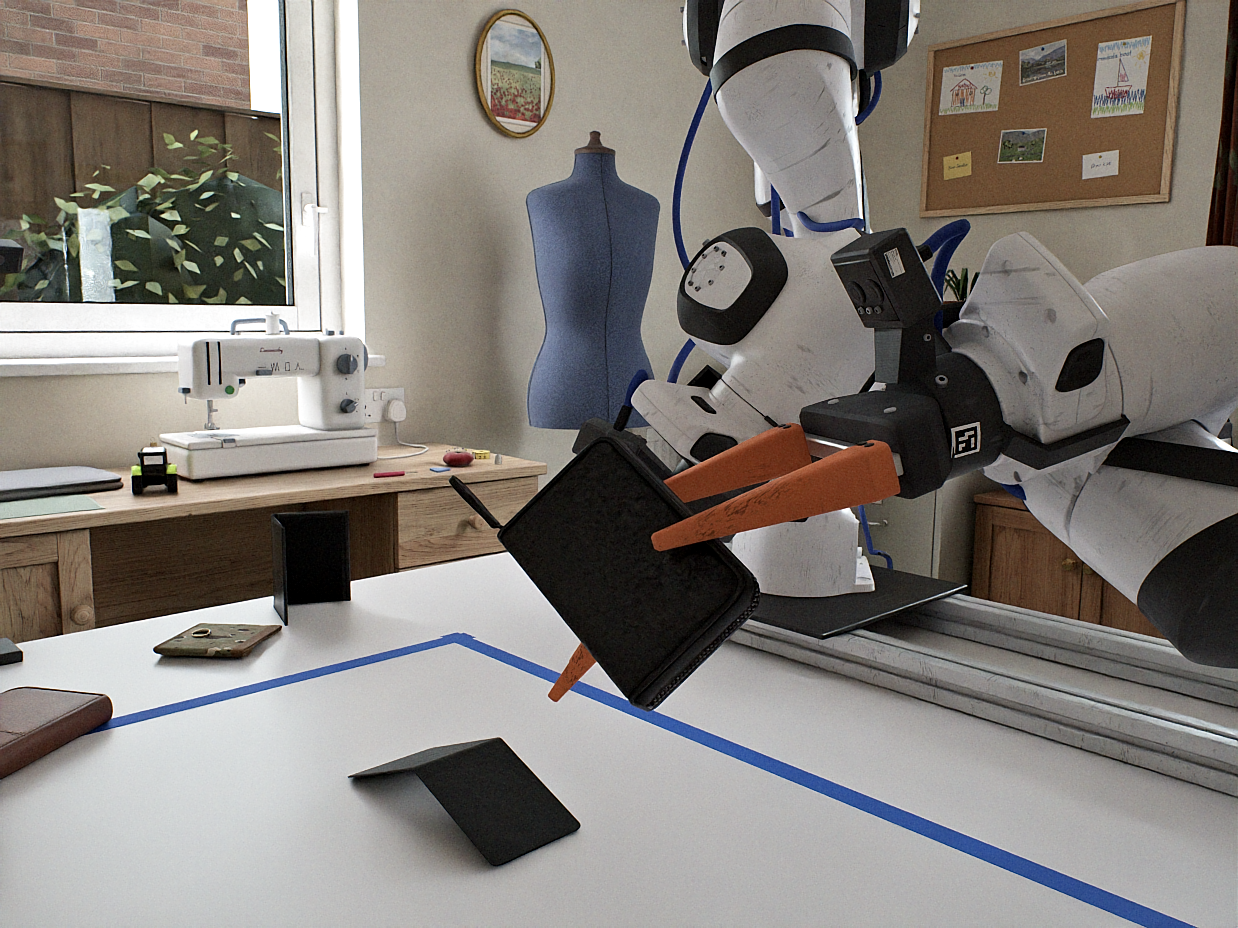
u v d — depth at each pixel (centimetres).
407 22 257.5
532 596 134.5
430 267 269.5
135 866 68.6
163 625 120.3
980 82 331.8
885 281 48.2
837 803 78.7
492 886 66.7
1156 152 294.2
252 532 239.6
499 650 112.9
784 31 79.6
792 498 45.2
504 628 120.8
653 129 314.8
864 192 84.7
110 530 219.1
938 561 285.8
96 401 220.1
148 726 91.4
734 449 54.1
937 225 348.6
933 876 68.6
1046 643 112.6
